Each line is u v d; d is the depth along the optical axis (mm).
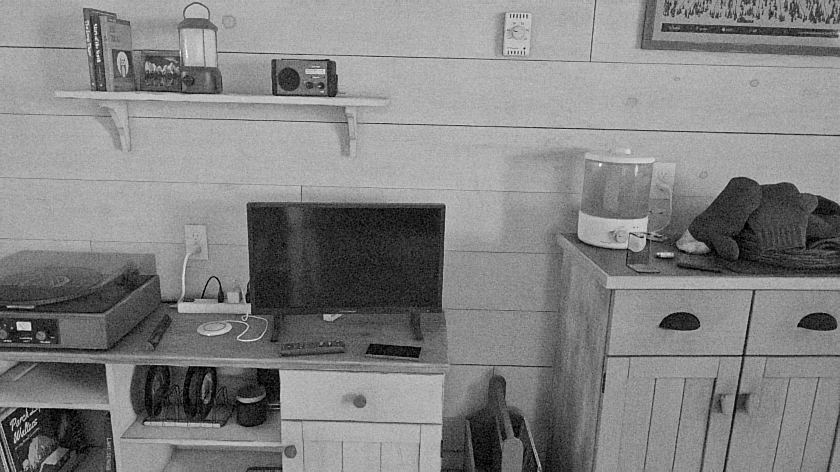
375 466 1711
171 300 2035
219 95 1705
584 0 1796
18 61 1855
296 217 1722
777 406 1610
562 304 1906
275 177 1932
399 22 1816
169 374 1894
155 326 1819
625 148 1715
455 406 2117
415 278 1799
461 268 1997
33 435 1828
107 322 1623
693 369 1560
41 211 1967
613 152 1717
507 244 1976
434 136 1896
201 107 1882
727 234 1618
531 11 1804
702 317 1526
